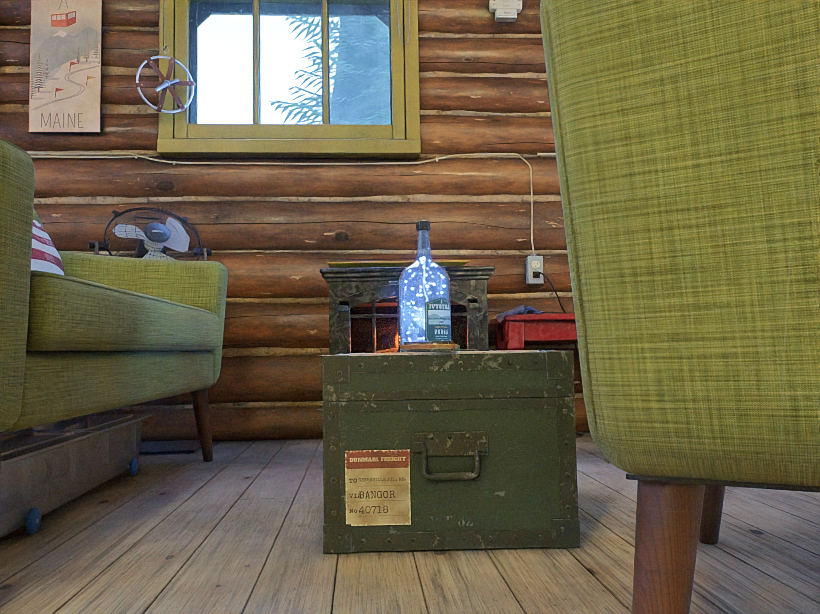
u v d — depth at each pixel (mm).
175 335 1569
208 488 1648
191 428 2511
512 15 2665
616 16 475
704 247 459
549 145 2706
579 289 505
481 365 1120
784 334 440
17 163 887
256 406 2571
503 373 1121
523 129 2684
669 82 462
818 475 454
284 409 2566
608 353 492
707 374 462
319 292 2601
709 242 457
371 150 2586
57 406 1035
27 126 2546
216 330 1984
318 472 1839
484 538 1100
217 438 2530
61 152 2591
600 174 487
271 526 1277
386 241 2629
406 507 1101
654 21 464
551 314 2246
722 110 449
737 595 882
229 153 2557
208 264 2083
